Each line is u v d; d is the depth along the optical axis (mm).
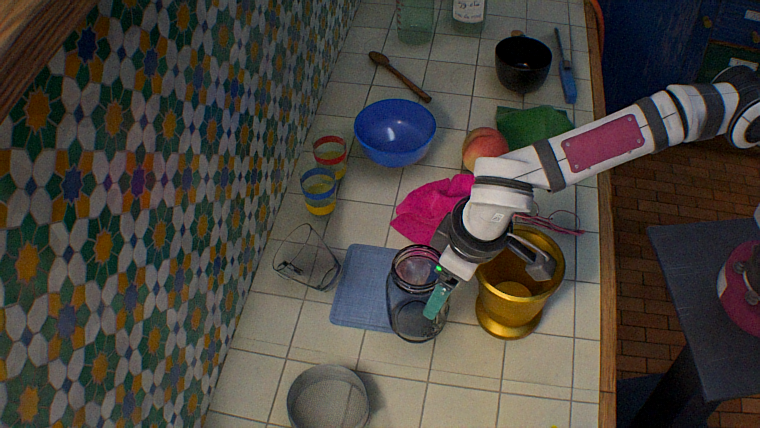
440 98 1260
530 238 896
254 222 973
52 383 493
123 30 541
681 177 2178
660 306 1846
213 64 748
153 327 678
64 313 506
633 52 1985
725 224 1094
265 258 1027
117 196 576
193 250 764
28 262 450
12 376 437
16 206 429
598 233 1038
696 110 583
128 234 605
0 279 417
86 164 517
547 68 1204
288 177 1118
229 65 796
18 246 436
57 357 499
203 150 757
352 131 1207
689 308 986
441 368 897
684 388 1194
